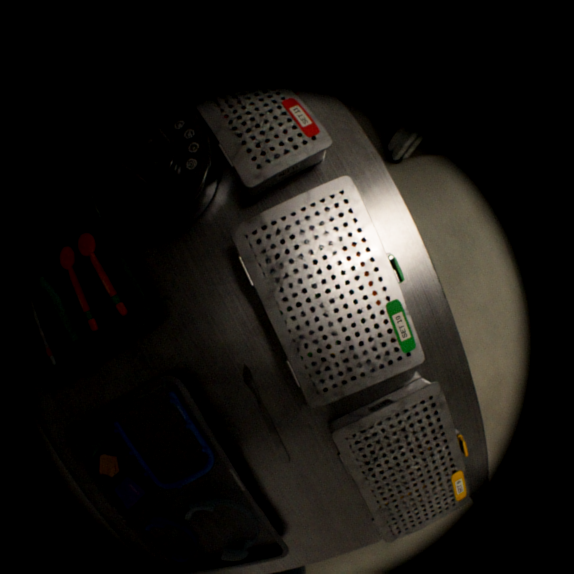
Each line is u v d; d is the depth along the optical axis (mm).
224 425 303
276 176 234
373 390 284
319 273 265
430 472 258
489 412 541
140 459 311
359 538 322
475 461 291
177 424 303
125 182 218
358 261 226
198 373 294
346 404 288
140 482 325
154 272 277
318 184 250
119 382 304
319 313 237
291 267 231
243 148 215
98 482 313
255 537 328
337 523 319
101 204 234
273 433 298
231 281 273
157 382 276
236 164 218
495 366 521
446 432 248
